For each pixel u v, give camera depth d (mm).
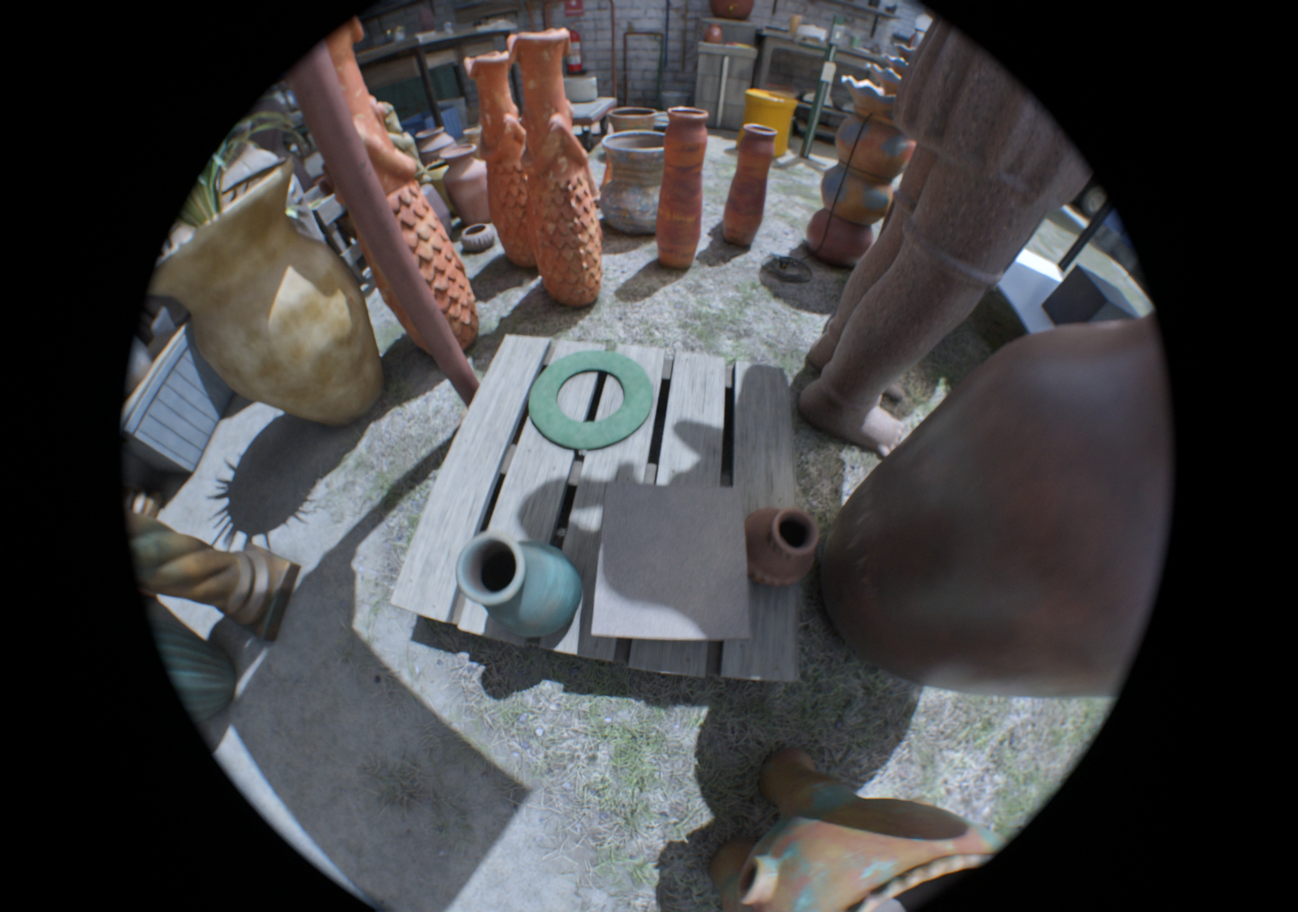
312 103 242
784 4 1735
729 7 1665
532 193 809
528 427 690
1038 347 245
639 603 425
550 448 668
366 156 344
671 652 499
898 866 205
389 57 1074
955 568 284
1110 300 645
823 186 1098
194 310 420
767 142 972
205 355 476
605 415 706
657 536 468
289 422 882
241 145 524
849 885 205
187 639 421
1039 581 200
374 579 664
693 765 530
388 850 405
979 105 254
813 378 980
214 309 435
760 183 1095
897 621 378
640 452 665
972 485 269
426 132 1404
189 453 757
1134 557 138
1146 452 139
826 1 1627
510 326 1070
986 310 1253
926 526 327
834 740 546
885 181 962
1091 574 163
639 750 545
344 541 714
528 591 360
